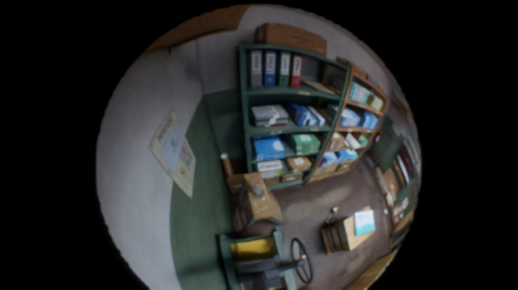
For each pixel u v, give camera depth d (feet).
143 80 0.546
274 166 5.146
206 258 1.703
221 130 4.870
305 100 4.397
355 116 3.670
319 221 5.731
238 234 5.478
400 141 4.107
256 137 4.565
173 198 1.366
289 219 5.929
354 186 6.877
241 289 1.705
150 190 0.899
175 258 0.879
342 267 3.703
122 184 0.468
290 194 6.796
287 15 0.998
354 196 6.419
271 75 2.357
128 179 0.567
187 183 1.924
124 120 0.457
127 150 0.569
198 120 2.973
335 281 3.171
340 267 3.748
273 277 1.456
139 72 0.371
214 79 3.118
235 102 4.030
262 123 3.474
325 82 3.680
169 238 0.968
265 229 5.650
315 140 4.342
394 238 2.588
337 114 3.274
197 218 2.001
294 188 7.015
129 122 0.548
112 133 0.302
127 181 0.548
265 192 3.546
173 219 1.215
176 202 1.421
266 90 2.466
